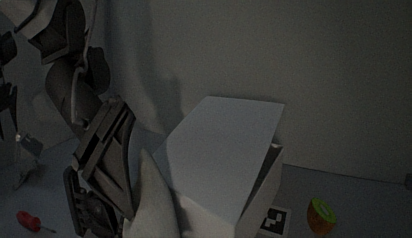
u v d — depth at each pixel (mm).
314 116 354
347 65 282
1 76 242
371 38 230
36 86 544
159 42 617
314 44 323
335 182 310
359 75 267
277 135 423
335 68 302
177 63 583
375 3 203
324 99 332
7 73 404
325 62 315
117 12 770
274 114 283
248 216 200
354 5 240
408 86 180
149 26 636
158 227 187
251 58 427
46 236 211
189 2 504
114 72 879
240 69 452
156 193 213
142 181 249
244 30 422
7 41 245
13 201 260
